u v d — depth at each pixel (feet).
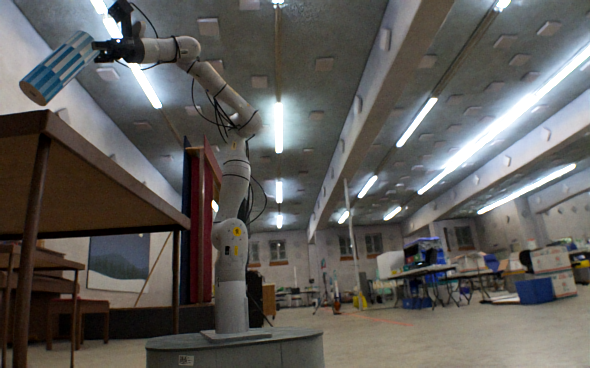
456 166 37.787
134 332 14.918
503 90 23.309
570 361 4.257
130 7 3.012
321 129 26.980
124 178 2.735
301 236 64.205
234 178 3.677
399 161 34.970
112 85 19.521
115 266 22.231
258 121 4.055
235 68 19.187
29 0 13.136
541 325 7.944
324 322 18.076
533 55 19.621
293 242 63.764
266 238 63.753
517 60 19.690
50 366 7.306
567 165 40.451
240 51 17.909
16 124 1.804
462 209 59.535
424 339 8.546
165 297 32.164
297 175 36.538
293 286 61.208
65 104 17.417
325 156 32.209
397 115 25.319
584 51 18.774
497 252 60.882
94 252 19.624
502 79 21.994
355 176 38.326
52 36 15.308
